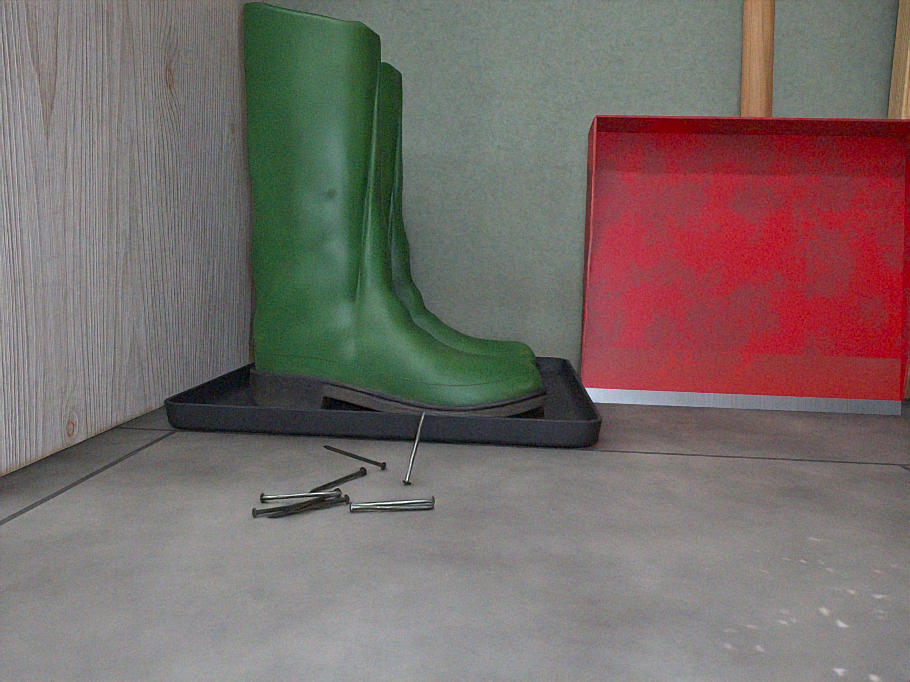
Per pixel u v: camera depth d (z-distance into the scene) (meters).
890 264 0.745
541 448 0.573
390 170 0.771
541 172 0.912
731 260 0.756
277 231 0.637
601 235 0.766
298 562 0.352
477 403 0.632
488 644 0.283
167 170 0.675
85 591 0.316
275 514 0.408
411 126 0.917
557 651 0.279
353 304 0.650
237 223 0.853
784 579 0.348
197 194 0.741
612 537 0.394
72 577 0.329
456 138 0.915
